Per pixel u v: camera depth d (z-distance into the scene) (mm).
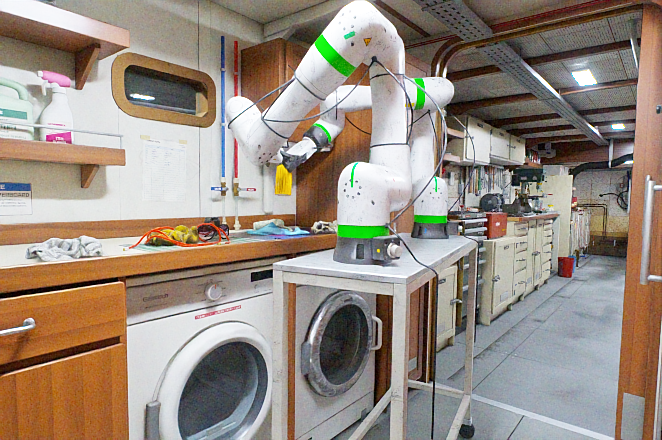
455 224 1708
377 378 2086
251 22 2073
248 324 1416
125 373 1027
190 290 1226
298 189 2370
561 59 2477
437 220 1669
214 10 1905
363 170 1014
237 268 1359
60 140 1362
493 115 4397
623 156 5783
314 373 1633
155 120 1718
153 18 1688
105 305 980
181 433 1199
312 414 1702
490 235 3543
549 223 4974
